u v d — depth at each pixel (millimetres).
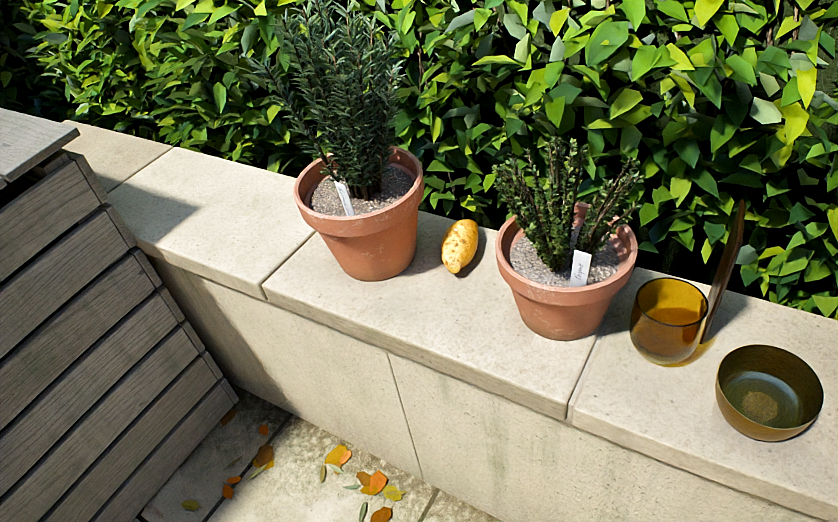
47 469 957
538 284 618
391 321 775
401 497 1155
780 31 733
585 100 890
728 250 617
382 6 1048
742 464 570
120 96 1611
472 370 707
